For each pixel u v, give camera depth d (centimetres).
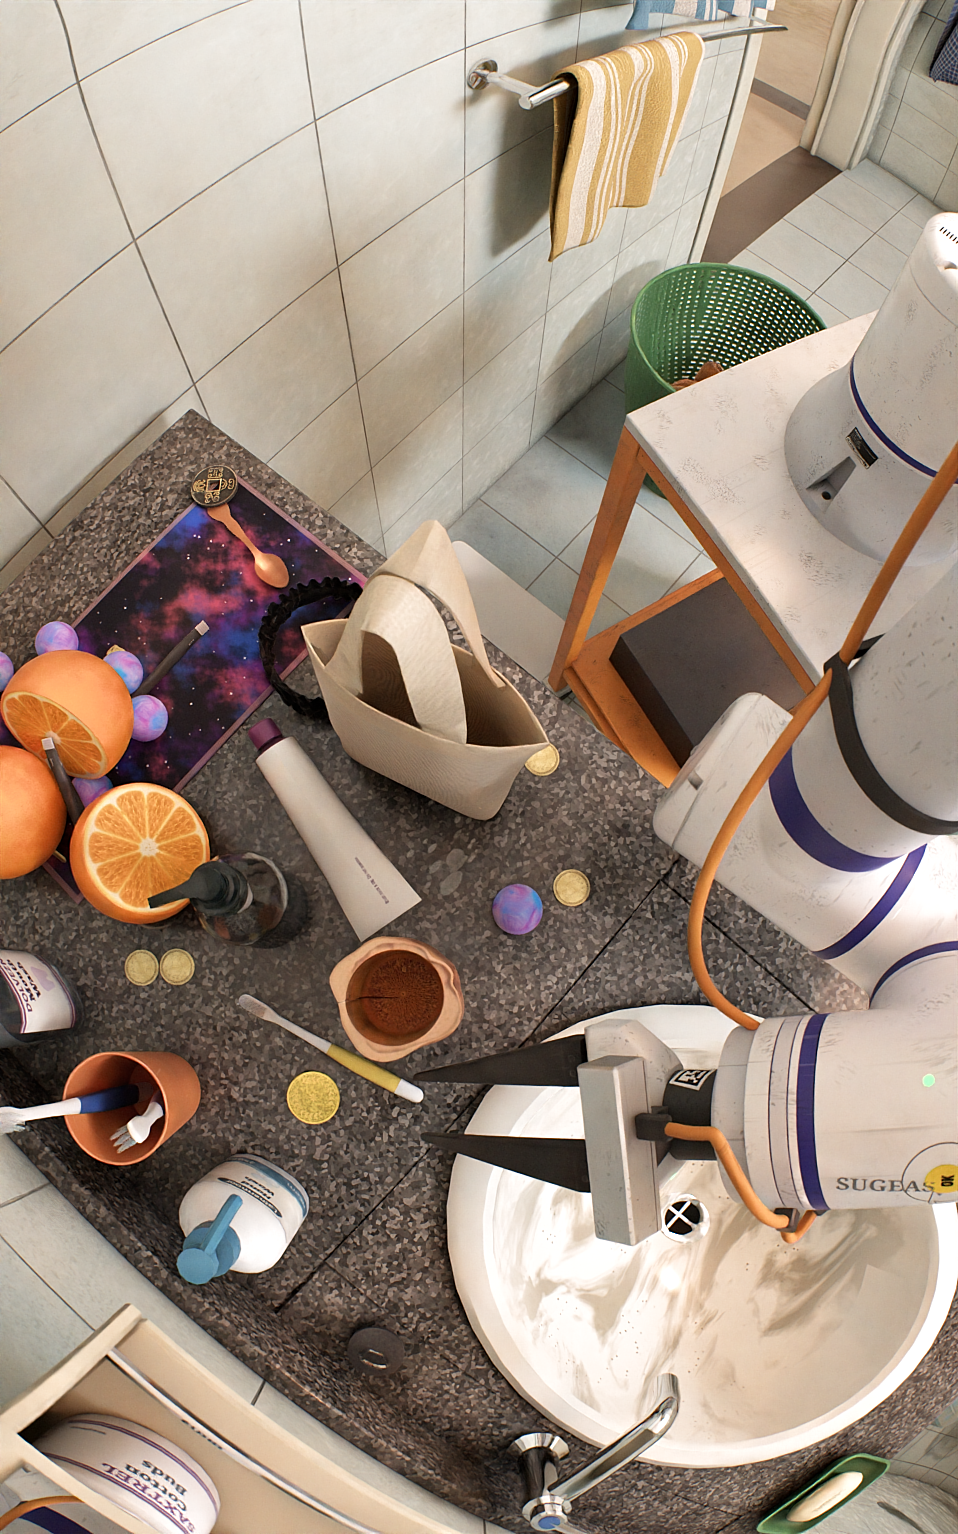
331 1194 58.3
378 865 62.7
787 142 190.5
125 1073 58.7
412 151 73.6
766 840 42.1
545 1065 47.8
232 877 48.1
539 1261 64.3
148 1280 50.5
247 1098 59.9
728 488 70.8
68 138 43.4
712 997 40.4
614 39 76.3
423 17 55.8
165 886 57.6
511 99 76.5
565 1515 41.6
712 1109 40.0
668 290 137.1
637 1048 44.2
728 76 101.5
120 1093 54.8
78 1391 24.4
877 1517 74.7
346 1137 59.2
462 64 66.2
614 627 134.5
